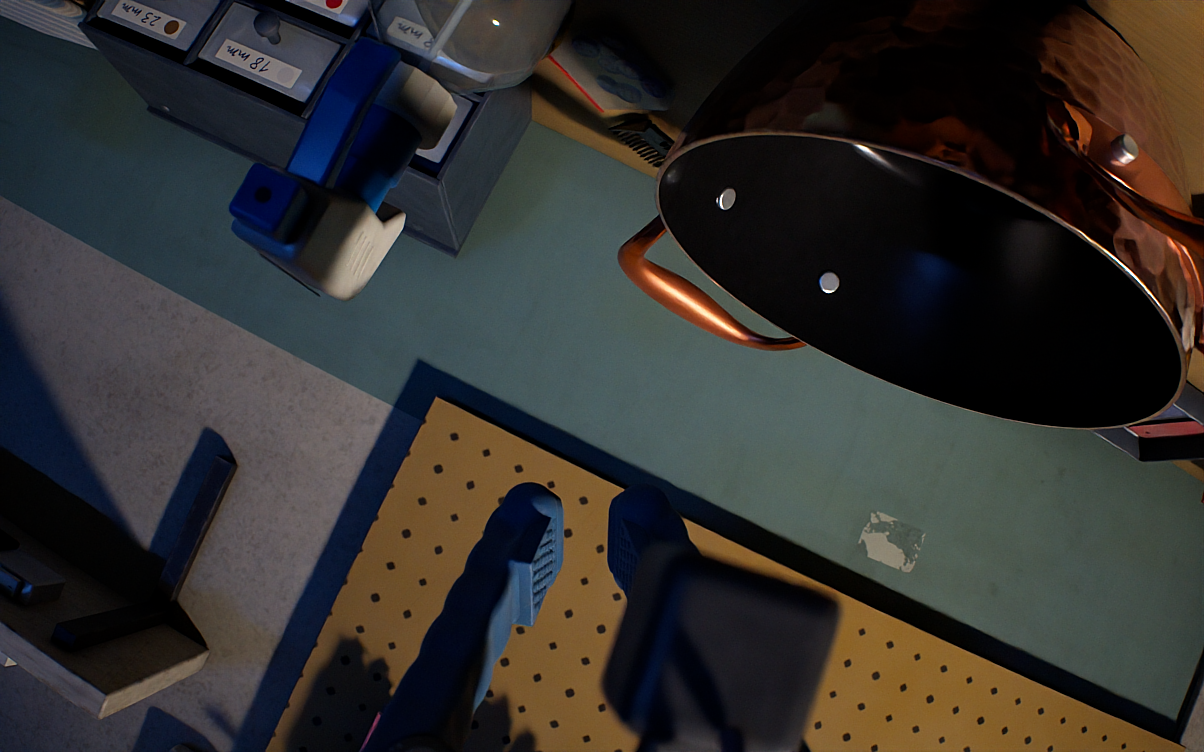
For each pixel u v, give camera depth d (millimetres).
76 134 633
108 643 489
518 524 280
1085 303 402
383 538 594
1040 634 636
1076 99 253
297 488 612
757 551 629
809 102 274
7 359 606
